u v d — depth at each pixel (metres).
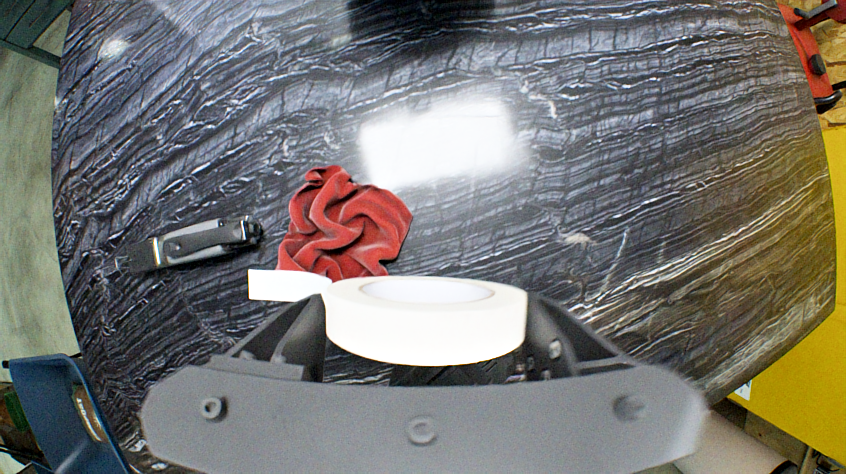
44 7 0.452
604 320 0.359
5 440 0.742
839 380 0.455
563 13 0.343
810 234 0.368
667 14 0.346
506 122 0.347
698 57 0.350
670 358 0.365
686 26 0.348
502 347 0.102
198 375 0.051
